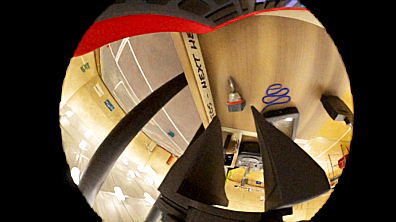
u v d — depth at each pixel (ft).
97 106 18.974
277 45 0.208
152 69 1.288
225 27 0.246
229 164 0.515
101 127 21.201
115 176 16.697
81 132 11.855
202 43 0.336
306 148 3.578
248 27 0.211
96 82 16.637
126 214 6.662
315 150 3.153
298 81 0.248
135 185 22.613
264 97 0.399
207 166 0.192
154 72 1.327
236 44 0.286
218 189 0.207
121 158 29.664
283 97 0.339
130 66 1.471
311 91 0.228
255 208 18.753
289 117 0.342
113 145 0.171
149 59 1.136
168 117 2.432
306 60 0.169
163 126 3.371
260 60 0.289
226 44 0.302
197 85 0.377
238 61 0.339
